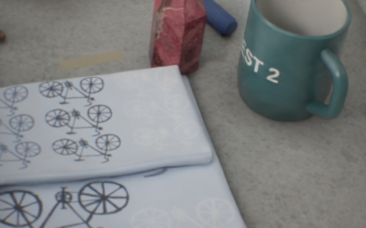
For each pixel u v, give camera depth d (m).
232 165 0.694
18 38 0.767
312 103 0.715
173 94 0.716
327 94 0.734
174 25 0.721
